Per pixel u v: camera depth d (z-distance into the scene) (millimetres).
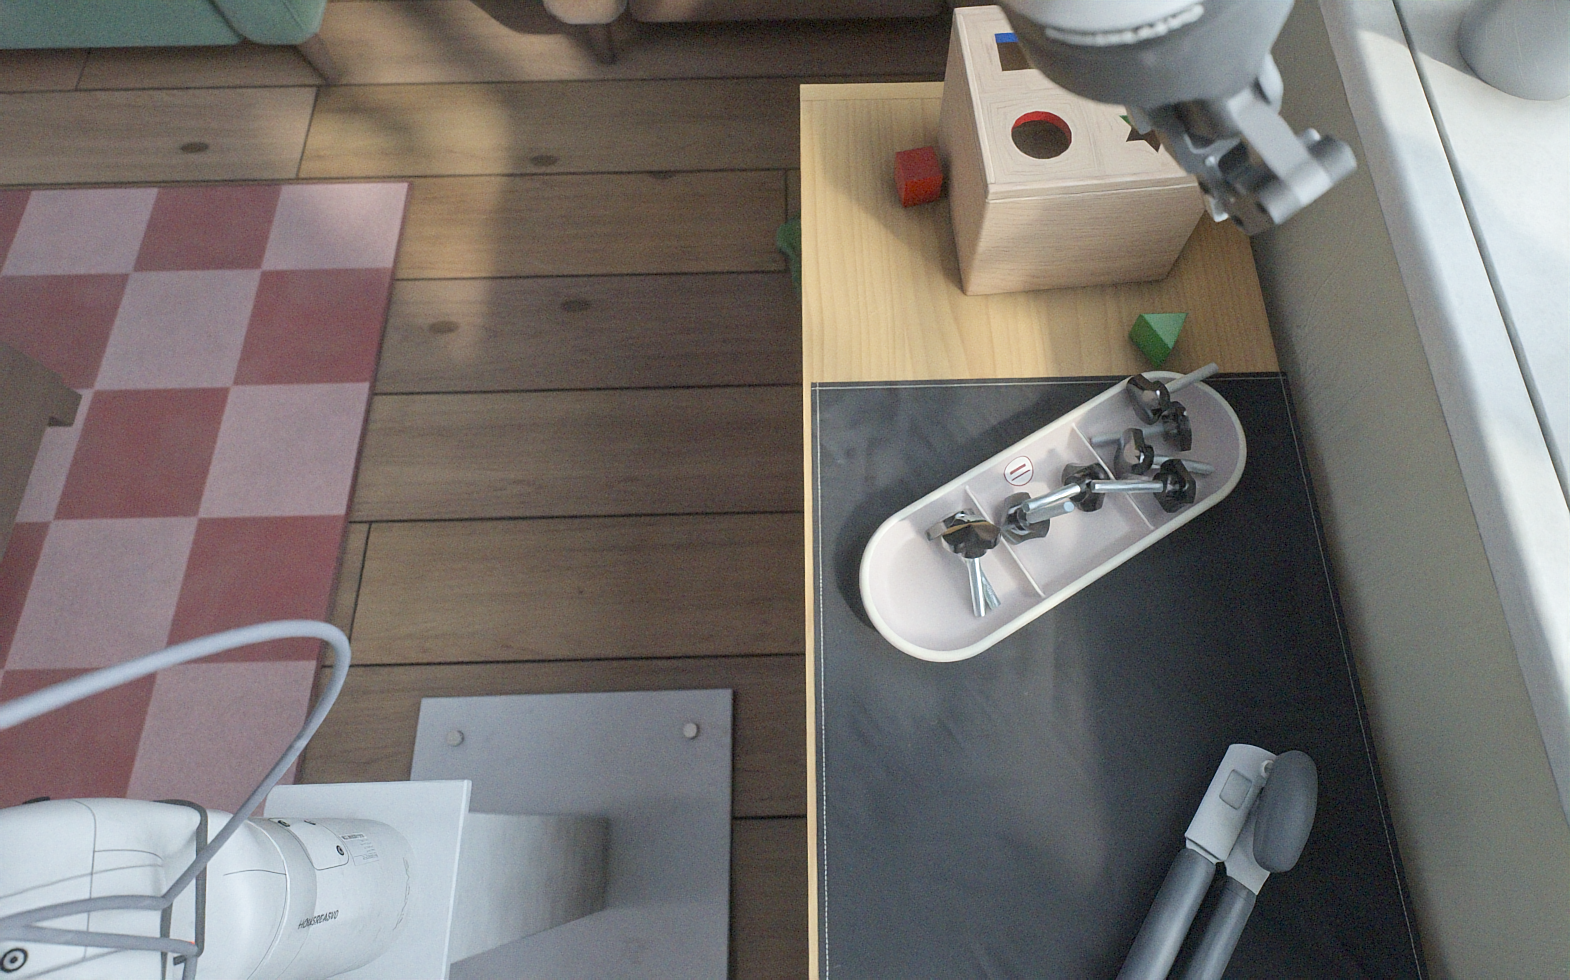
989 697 639
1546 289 525
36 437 1328
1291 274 763
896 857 600
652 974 1116
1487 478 488
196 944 425
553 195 1574
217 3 1435
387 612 1298
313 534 1336
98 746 1223
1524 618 463
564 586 1312
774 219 1555
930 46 1703
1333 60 692
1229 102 264
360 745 1229
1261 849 558
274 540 1332
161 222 1545
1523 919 519
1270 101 262
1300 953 579
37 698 234
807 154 821
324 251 1523
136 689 1251
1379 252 640
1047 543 675
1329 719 633
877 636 655
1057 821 608
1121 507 682
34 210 1555
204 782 1206
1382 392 640
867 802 613
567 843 1003
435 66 1685
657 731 1224
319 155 1607
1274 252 791
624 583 1314
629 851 1168
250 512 1349
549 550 1333
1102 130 659
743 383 1437
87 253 1522
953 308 760
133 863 404
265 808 680
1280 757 586
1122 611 662
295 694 1249
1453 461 569
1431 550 592
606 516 1354
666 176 1590
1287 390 730
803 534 1342
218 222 1545
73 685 241
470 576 1318
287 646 1274
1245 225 311
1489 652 541
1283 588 668
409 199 1567
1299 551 679
